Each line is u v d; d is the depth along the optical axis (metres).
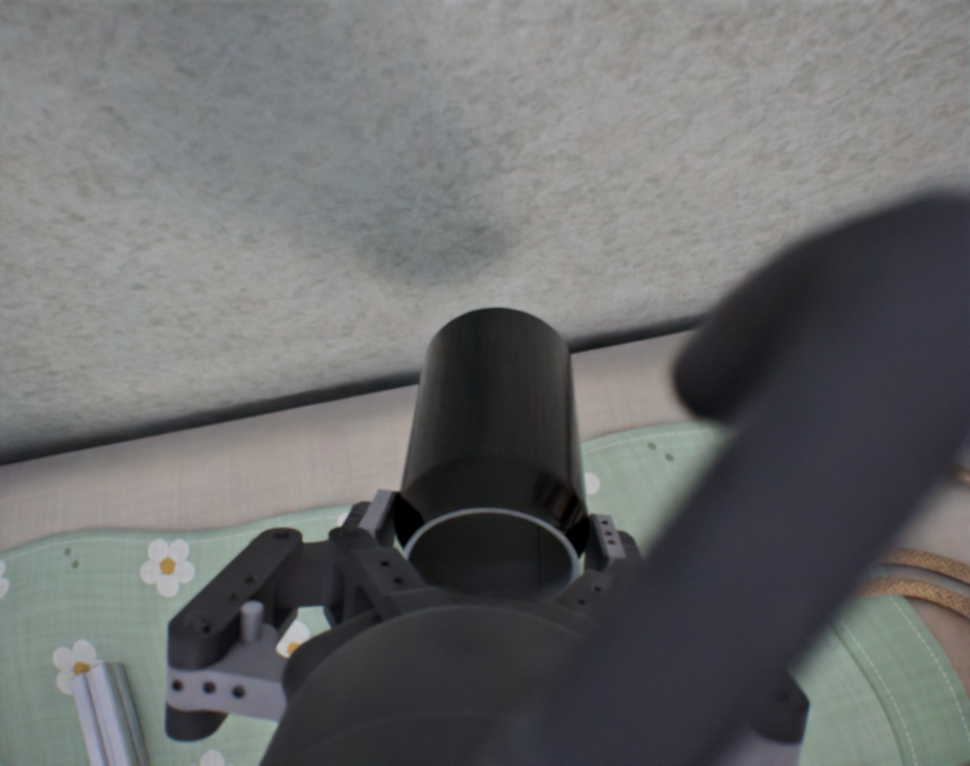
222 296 0.364
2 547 0.451
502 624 0.120
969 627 0.376
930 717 0.360
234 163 0.282
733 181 0.347
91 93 0.242
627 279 0.416
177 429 0.502
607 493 0.422
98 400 0.444
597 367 0.459
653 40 0.261
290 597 0.201
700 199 0.356
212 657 0.154
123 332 0.379
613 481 0.425
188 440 0.471
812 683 0.372
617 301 0.438
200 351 0.410
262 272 0.351
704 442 0.428
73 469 0.470
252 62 0.242
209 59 0.238
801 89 0.297
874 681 0.369
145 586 0.430
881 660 0.372
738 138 0.319
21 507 0.460
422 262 0.366
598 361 0.461
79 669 0.415
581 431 0.441
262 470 0.454
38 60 0.228
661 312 0.461
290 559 0.195
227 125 0.264
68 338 0.375
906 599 0.384
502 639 0.116
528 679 0.106
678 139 0.313
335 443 0.455
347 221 0.326
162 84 0.244
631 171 0.327
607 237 0.373
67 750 0.398
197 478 0.456
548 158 0.310
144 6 0.218
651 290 0.432
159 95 0.248
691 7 0.251
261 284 0.360
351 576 0.187
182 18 0.223
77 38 0.223
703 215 0.369
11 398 0.423
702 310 0.468
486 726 0.095
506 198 0.330
